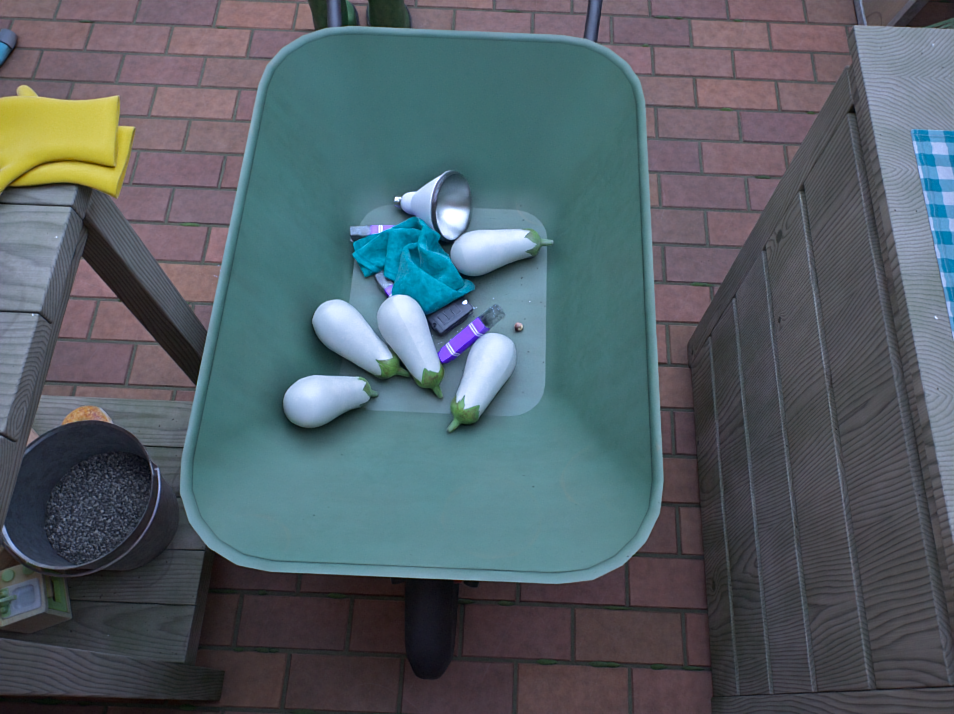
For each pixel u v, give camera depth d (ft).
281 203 4.007
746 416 4.229
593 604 4.832
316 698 4.592
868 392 2.835
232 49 6.571
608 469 3.503
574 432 3.863
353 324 4.028
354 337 4.028
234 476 3.374
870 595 2.757
